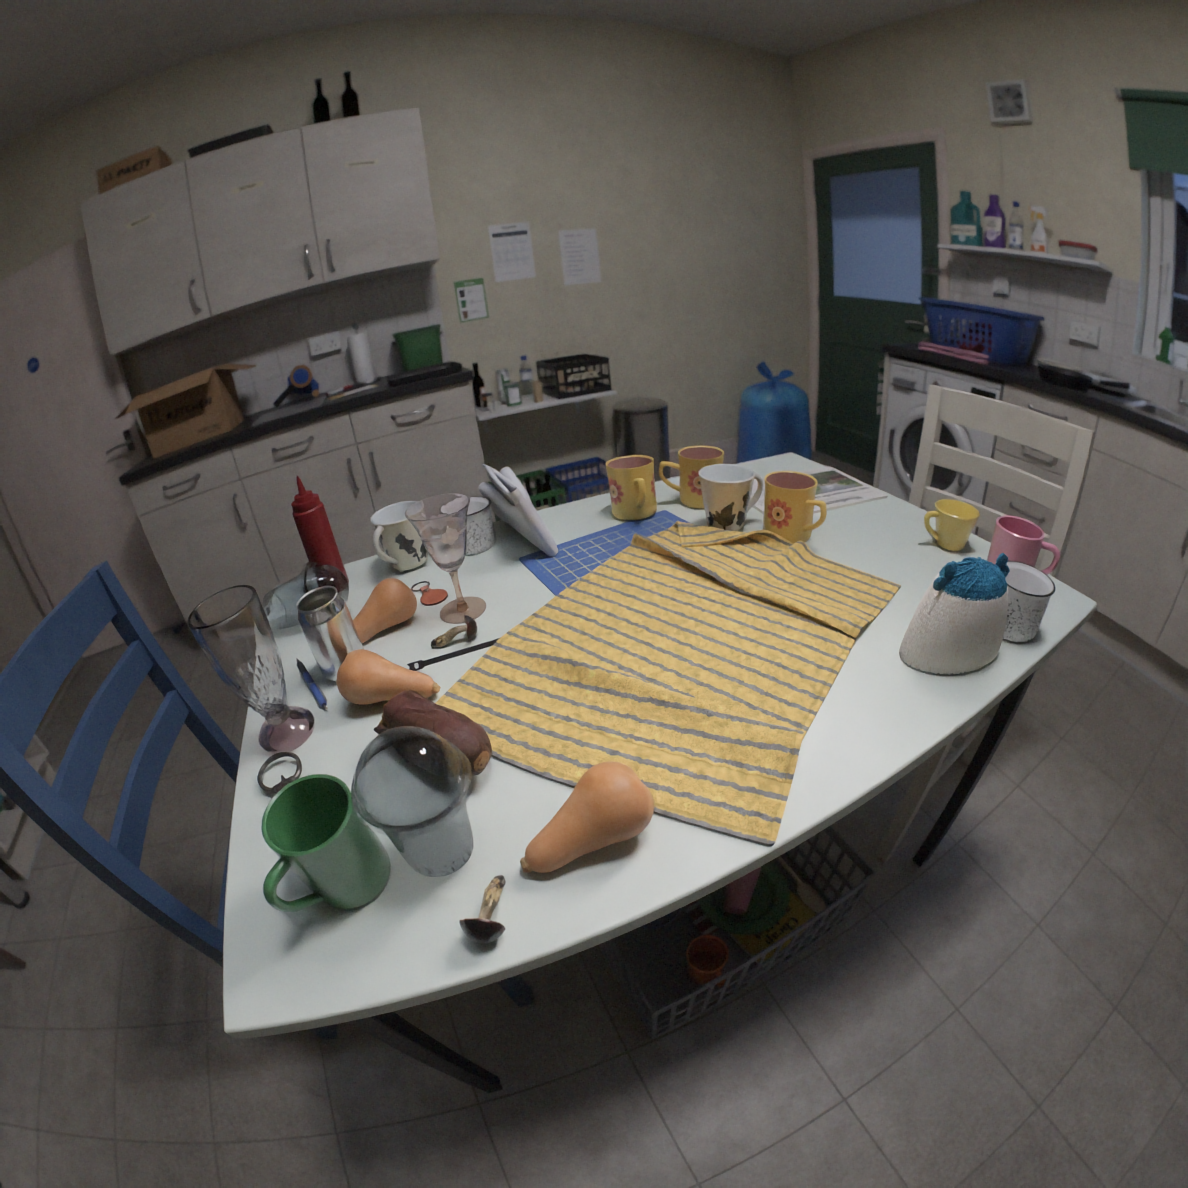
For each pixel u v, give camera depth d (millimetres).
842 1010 768
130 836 502
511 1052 791
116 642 2231
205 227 1477
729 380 3088
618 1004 866
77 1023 674
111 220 1269
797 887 1015
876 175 2105
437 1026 839
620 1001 872
